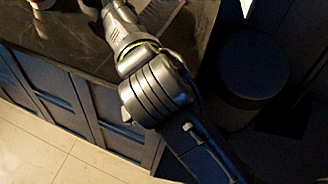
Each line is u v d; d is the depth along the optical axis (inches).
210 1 24.13
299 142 41.51
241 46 38.84
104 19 18.44
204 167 12.89
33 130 59.79
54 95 39.37
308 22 34.53
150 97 12.83
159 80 12.70
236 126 44.45
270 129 44.58
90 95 31.12
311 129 41.66
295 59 40.87
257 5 38.56
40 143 57.88
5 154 58.73
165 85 12.51
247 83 36.01
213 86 41.39
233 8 41.93
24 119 61.67
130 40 15.58
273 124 44.79
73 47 26.06
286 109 41.88
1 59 38.09
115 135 39.45
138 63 14.45
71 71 26.15
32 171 55.28
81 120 41.32
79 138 56.08
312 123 42.08
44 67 32.60
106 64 24.25
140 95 13.10
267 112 43.76
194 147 12.79
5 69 40.97
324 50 32.47
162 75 12.67
